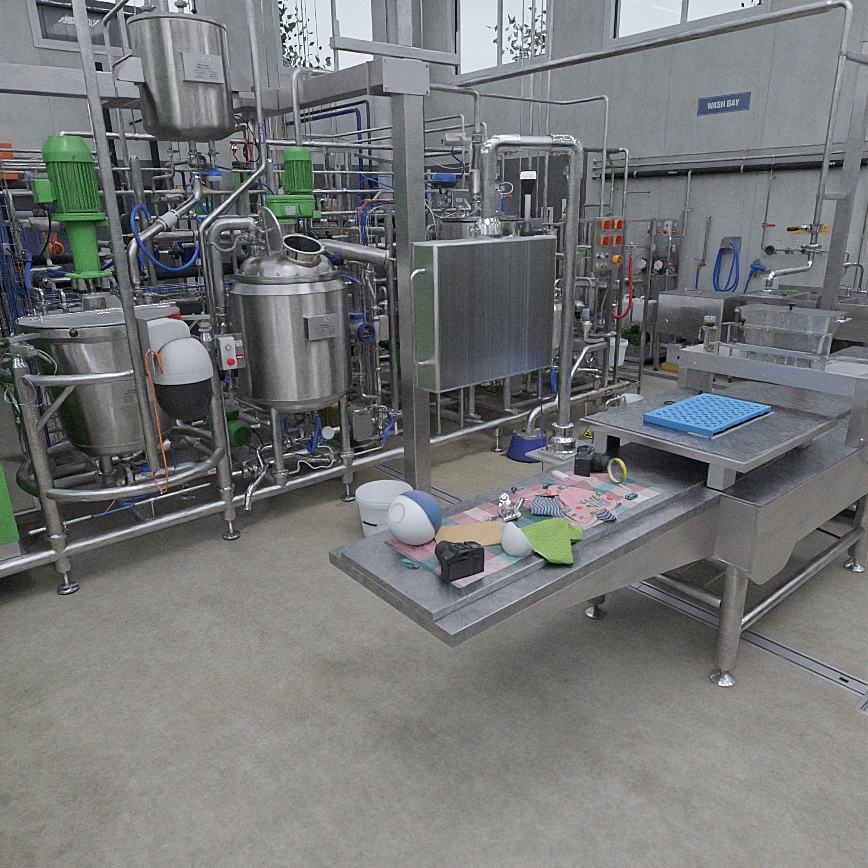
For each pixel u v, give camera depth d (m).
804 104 6.577
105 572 3.607
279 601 3.306
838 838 2.023
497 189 4.826
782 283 7.099
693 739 2.406
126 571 3.612
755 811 2.118
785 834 2.039
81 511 4.350
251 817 2.135
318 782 2.260
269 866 1.975
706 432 2.524
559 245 6.036
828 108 6.430
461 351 2.362
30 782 2.285
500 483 4.644
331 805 2.172
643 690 2.652
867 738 2.393
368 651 2.920
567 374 2.654
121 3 3.956
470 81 4.654
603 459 2.470
